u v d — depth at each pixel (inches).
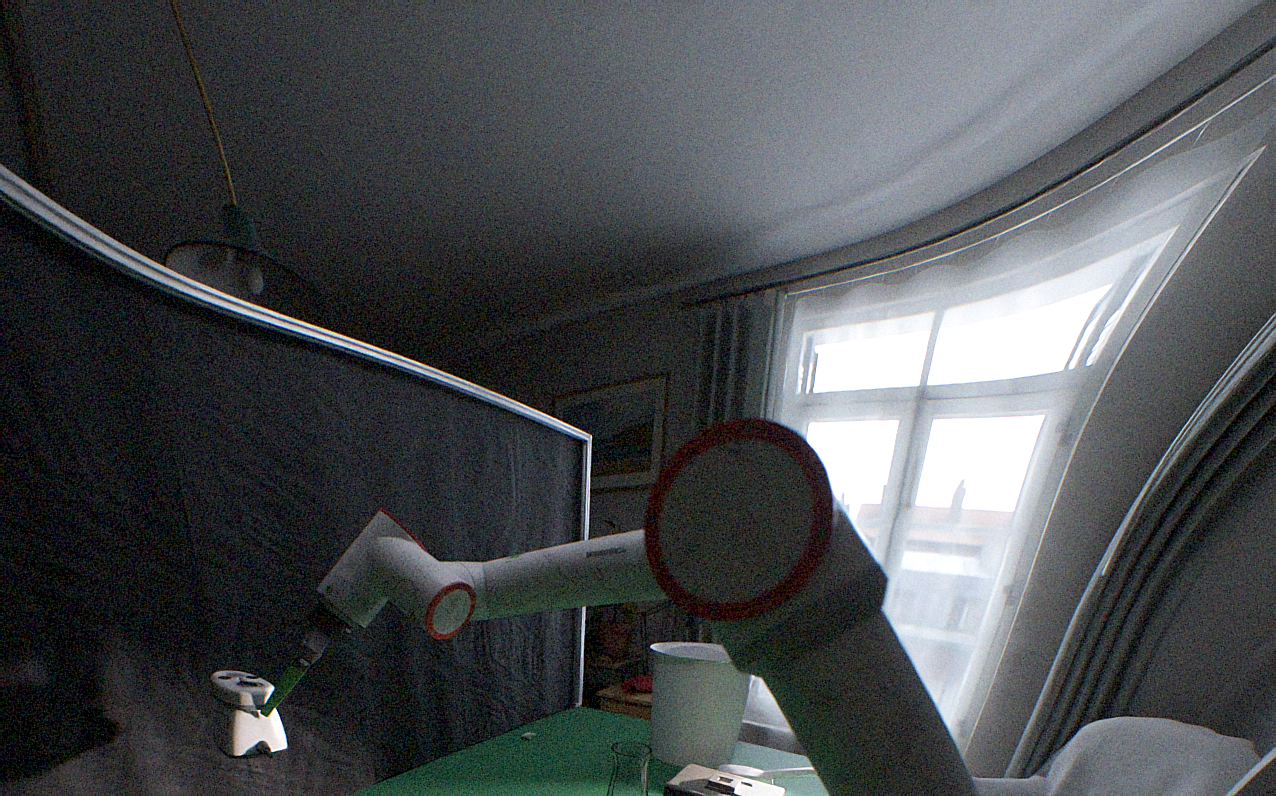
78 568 19.73
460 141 42.15
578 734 53.86
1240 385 40.49
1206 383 43.03
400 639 38.53
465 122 40.43
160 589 23.37
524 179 46.55
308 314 37.25
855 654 9.94
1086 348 45.32
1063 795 55.81
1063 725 59.58
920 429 57.96
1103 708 56.65
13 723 19.24
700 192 47.66
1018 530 57.33
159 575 23.09
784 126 40.43
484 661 47.79
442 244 57.41
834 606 9.46
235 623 27.49
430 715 44.12
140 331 18.37
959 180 45.27
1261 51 36.94
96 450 18.74
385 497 33.15
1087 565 53.26
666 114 39.58
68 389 17.22
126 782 24.68
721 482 9.50
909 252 48.43
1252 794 33.08
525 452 43.33
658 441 82.04
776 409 69.05
